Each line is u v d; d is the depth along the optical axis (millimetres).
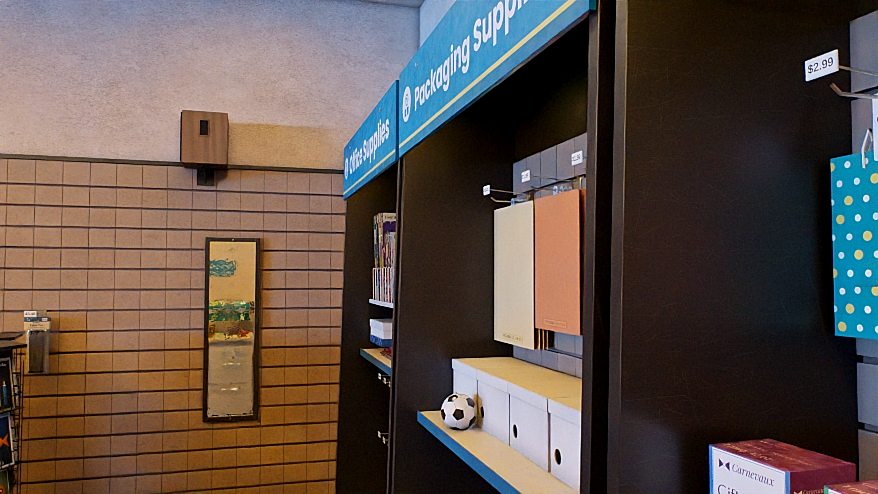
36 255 3041
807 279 954
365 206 3435
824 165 970
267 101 3378
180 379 3195
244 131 3341
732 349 913
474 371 1948
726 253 916
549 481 1411
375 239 3395
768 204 939
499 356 2215
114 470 3100
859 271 908
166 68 3247
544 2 1104
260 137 3362
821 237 964
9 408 2259
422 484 2125
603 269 945
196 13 3296
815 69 836
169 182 3213
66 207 3094
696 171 907
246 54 3357
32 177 3048
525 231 1964
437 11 3277
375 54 3546
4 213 3011
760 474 776
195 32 3292
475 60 1439
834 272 947
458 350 2176
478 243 2209
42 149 3082
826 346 959
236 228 3293
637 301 874
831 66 813
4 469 2267
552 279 1787
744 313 921
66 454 3046
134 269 3167
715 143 918
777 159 947
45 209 3058
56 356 3049
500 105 2249
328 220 3423
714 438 900
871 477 948
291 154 3402
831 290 965
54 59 3110
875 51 951
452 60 1604
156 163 3195
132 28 3210
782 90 954
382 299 3237
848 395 967
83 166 3109
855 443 968
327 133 3459
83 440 3068
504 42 1276
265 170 3344
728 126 925
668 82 900
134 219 3163
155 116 3225
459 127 2205
